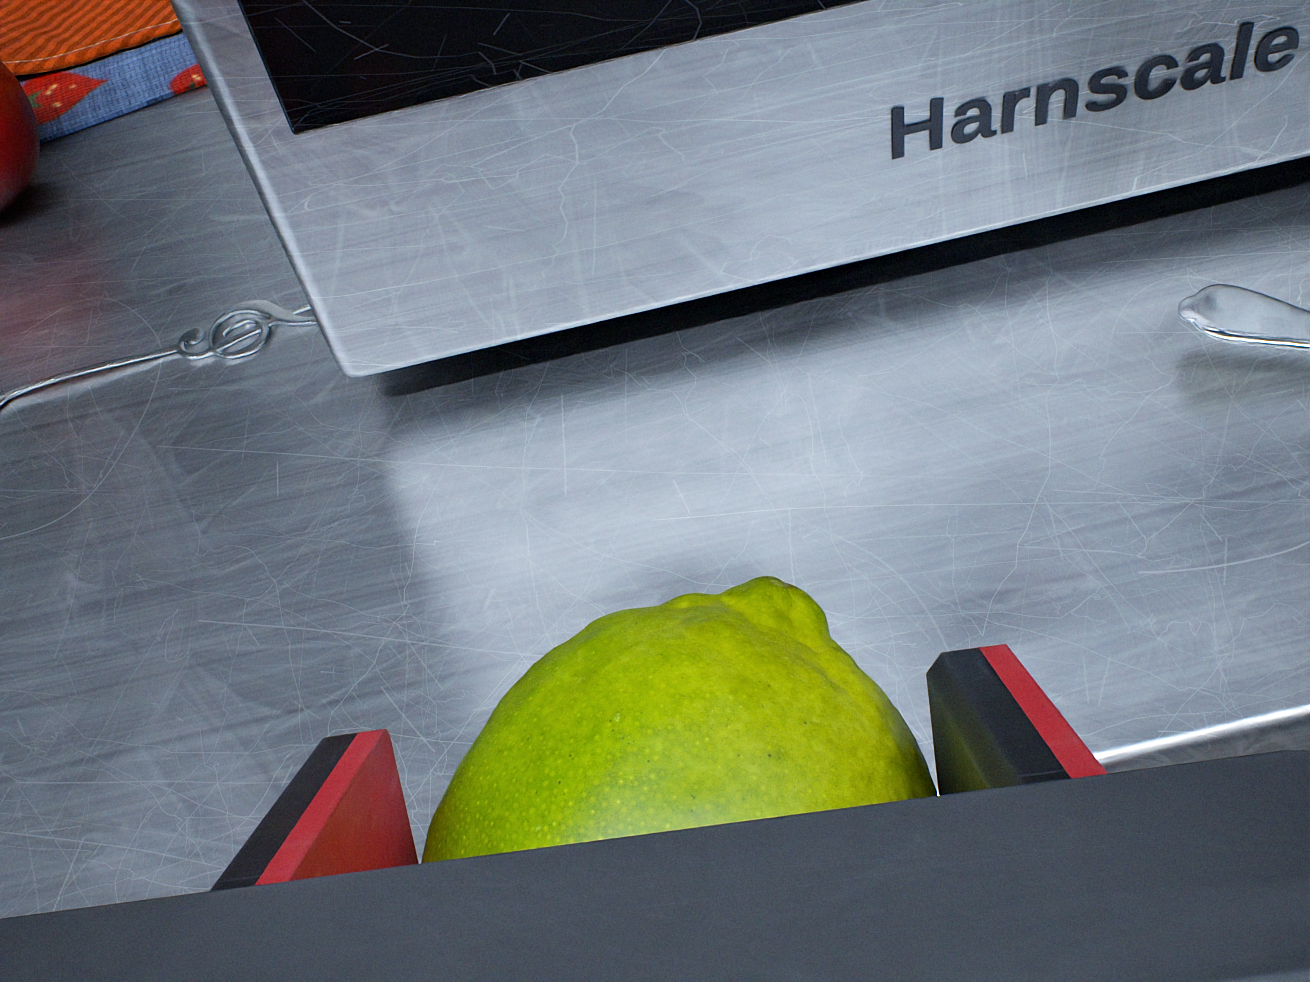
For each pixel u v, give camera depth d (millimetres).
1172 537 346
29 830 344
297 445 408
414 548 379
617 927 84
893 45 340
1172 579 339
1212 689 320
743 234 377
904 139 362
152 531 397
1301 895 77
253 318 441
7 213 497
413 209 353
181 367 436
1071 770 118
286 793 142
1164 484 356
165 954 89
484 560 373
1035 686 139
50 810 346
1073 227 415
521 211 359
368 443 405
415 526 384
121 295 461
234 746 350
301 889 94
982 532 355
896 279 413
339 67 317
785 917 82
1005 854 85
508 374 413
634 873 89
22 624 383
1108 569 343
